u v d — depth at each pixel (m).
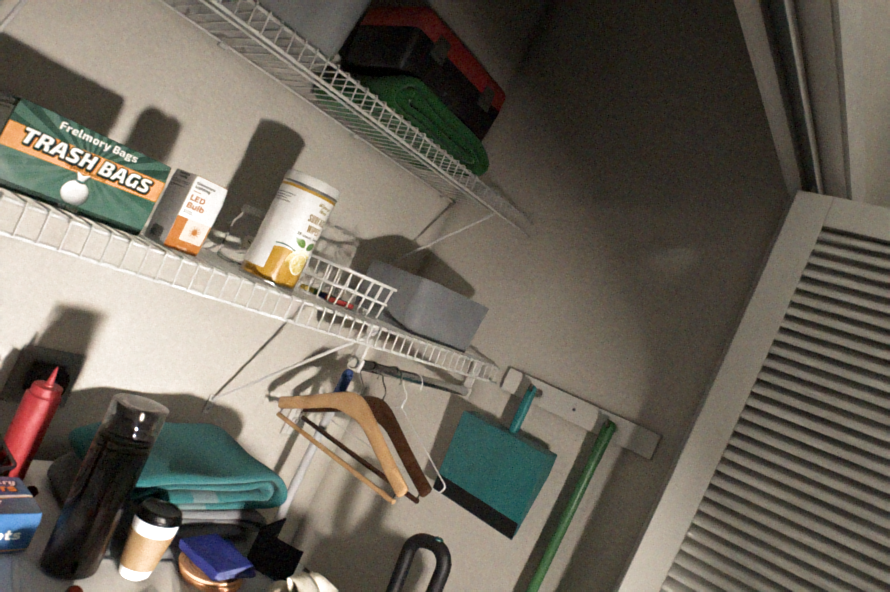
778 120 0.940
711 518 1.019
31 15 0.923
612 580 1.242
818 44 0.729
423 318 1.328
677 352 1.311
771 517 0.971
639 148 1.515
